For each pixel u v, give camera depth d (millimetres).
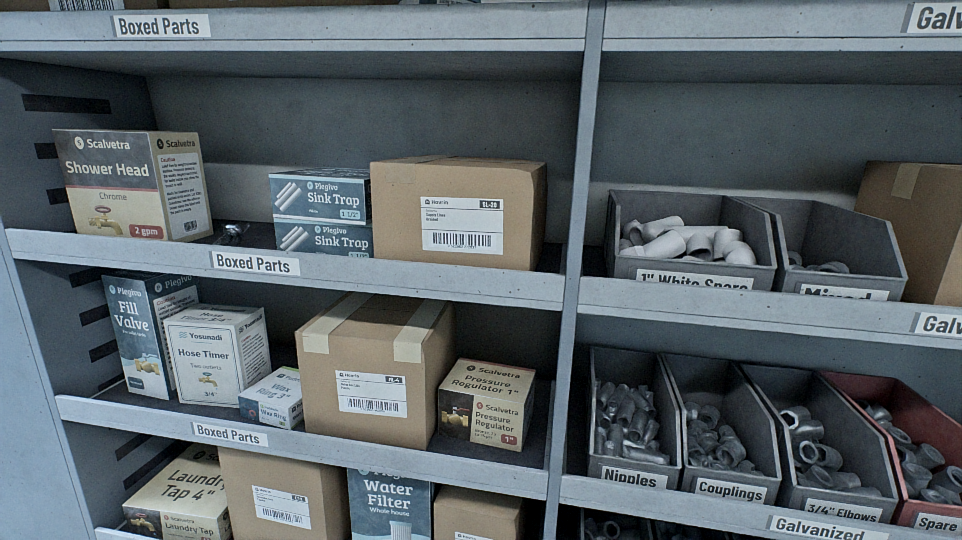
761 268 604
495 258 688
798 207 810
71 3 688
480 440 844
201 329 882
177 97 1025
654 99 845
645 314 616
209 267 727
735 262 643
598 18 524
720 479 709
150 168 799
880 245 618
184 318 897
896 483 680
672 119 852
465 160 764
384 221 711
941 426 766
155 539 966
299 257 691
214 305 965
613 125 874
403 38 571
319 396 821
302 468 888
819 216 777
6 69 770
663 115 852
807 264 803
